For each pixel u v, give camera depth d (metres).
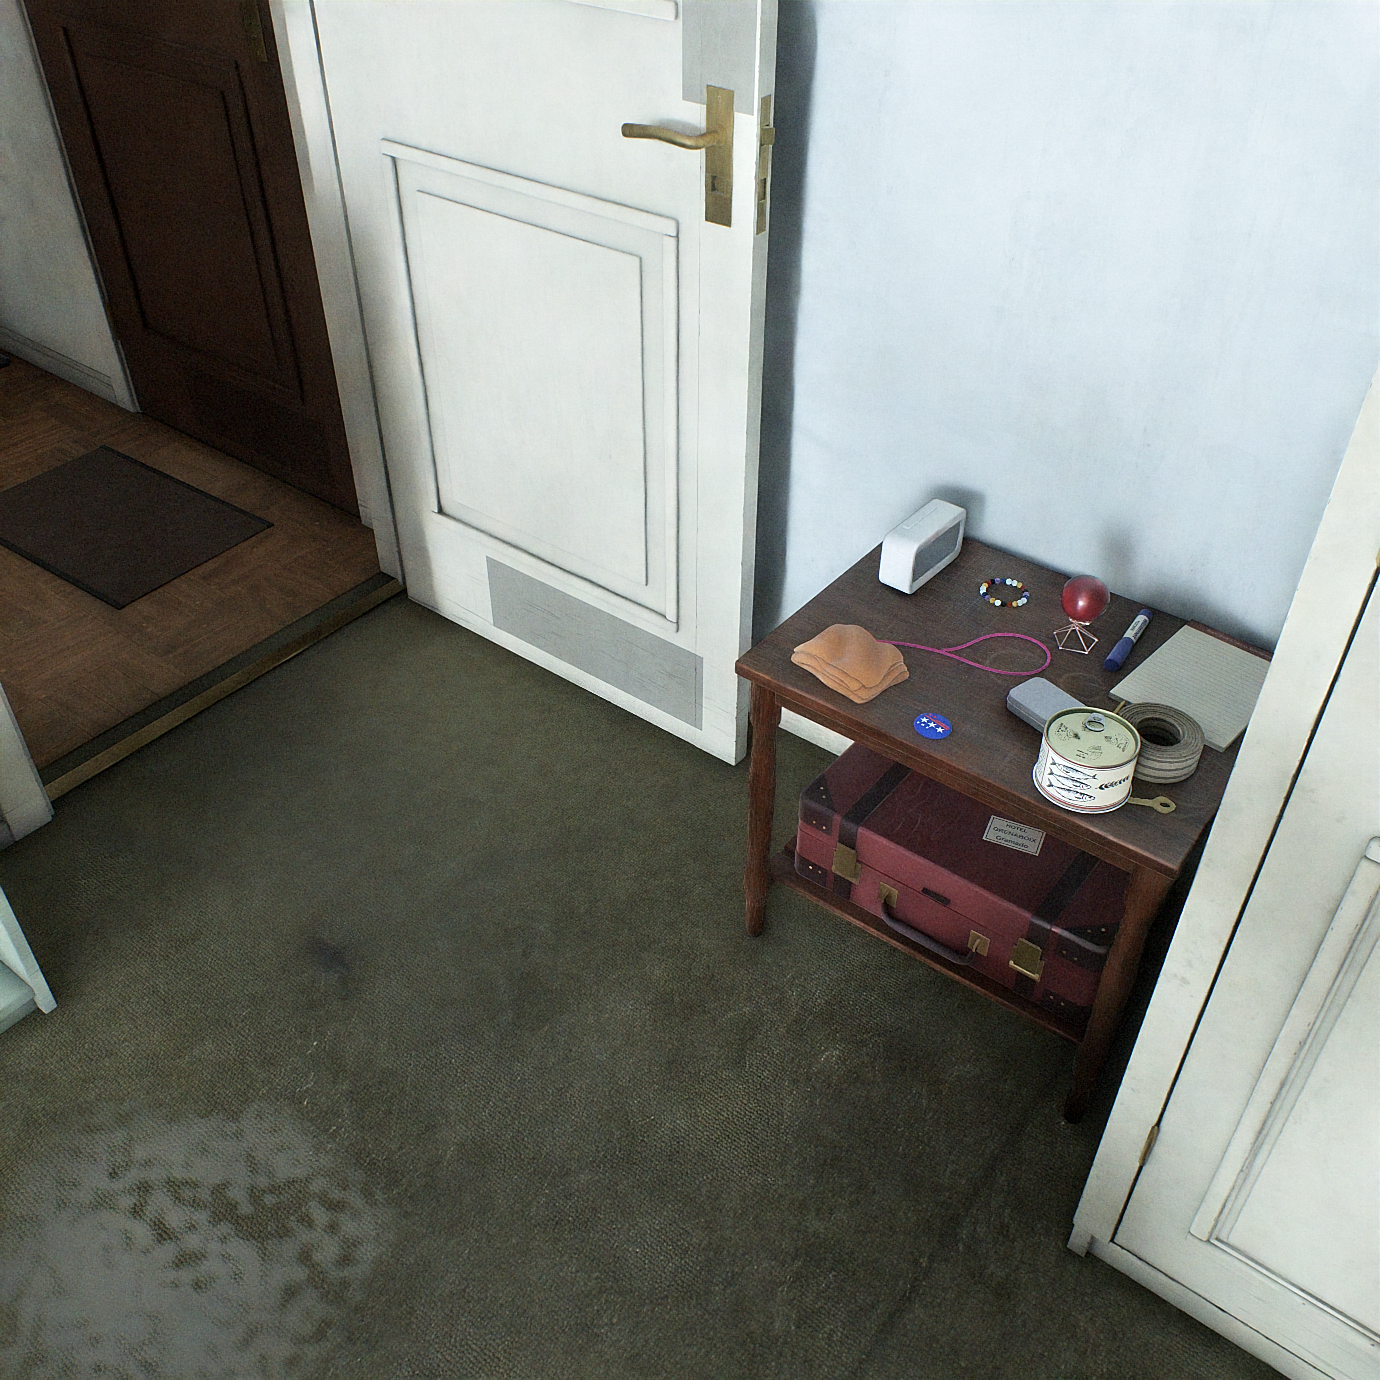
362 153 2.077
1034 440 1.764
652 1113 1.753
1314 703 1.014
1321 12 1.320
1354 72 1.328
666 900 2.044
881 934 1.846
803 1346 1.517
